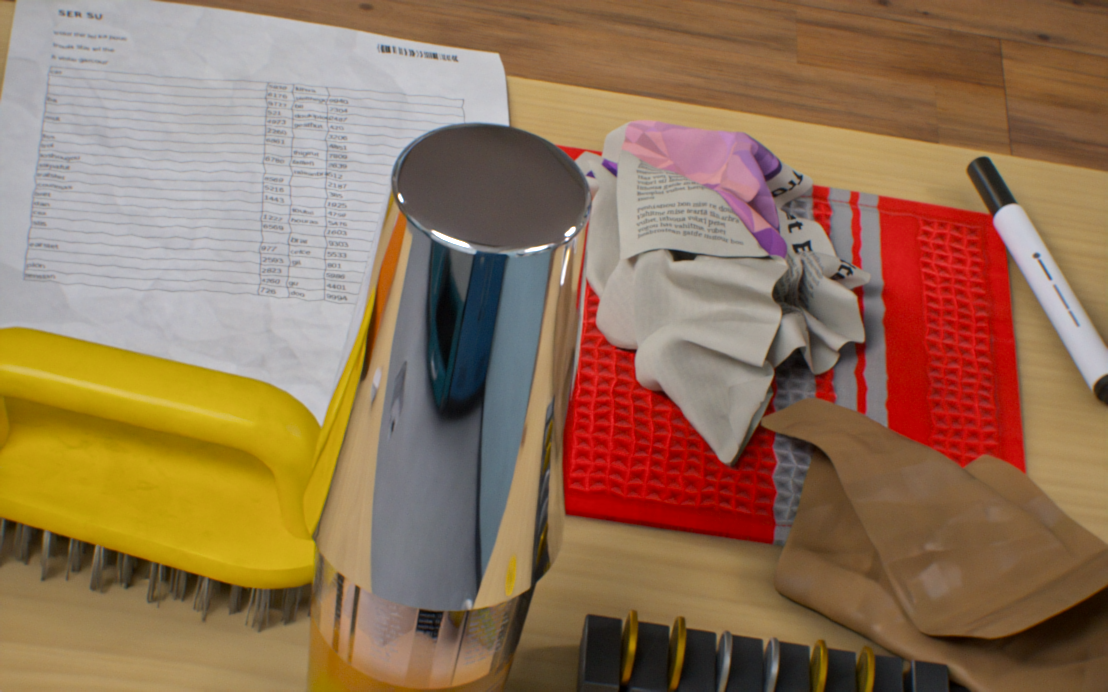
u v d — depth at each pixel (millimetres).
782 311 1150
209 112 1216
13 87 1211
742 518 1090
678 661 1003
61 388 978
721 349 1102
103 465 1016
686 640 1024
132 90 1220
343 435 872
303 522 1000
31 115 1200
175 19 1260
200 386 982
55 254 1142
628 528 1082
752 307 1118
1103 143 2807
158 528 998
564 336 843
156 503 1007
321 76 1243
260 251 1156
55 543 1025
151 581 1014
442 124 1229
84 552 1032
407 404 846
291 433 982
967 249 1222
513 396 843
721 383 1113
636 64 2784
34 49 1231
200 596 1015
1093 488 1133
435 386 839
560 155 842
